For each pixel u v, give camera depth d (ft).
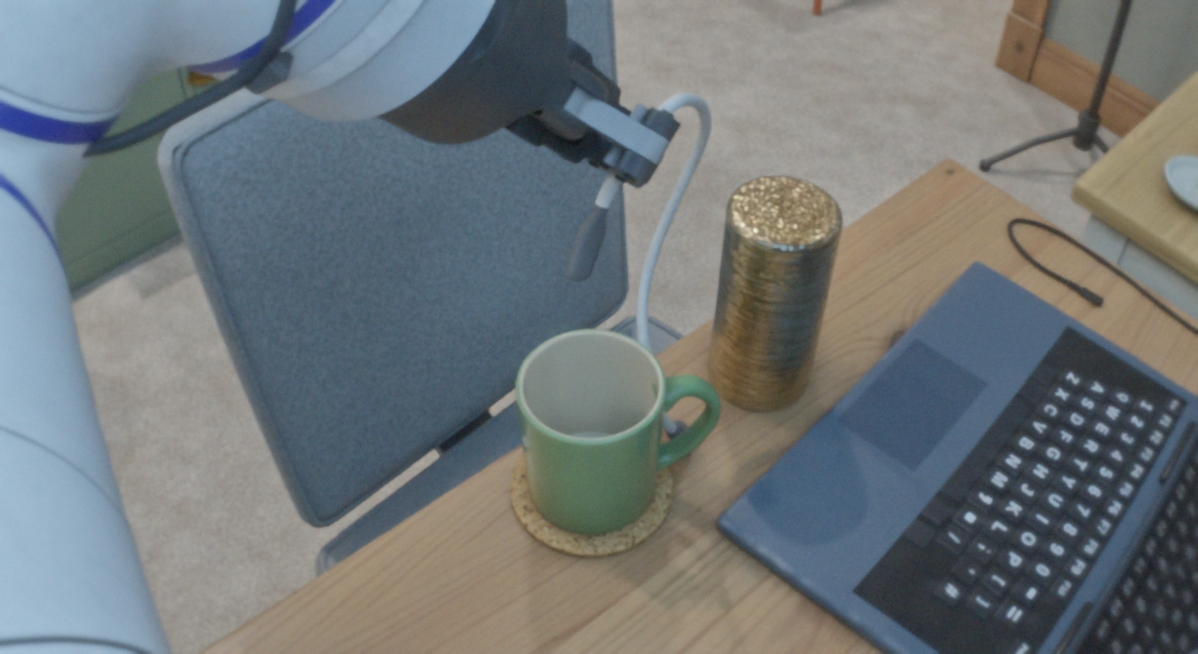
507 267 3.048
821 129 7.115
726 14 8.234
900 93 7.486
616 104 1.289
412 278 2.787
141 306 5.803
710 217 6.418
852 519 1.977
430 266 2.827
